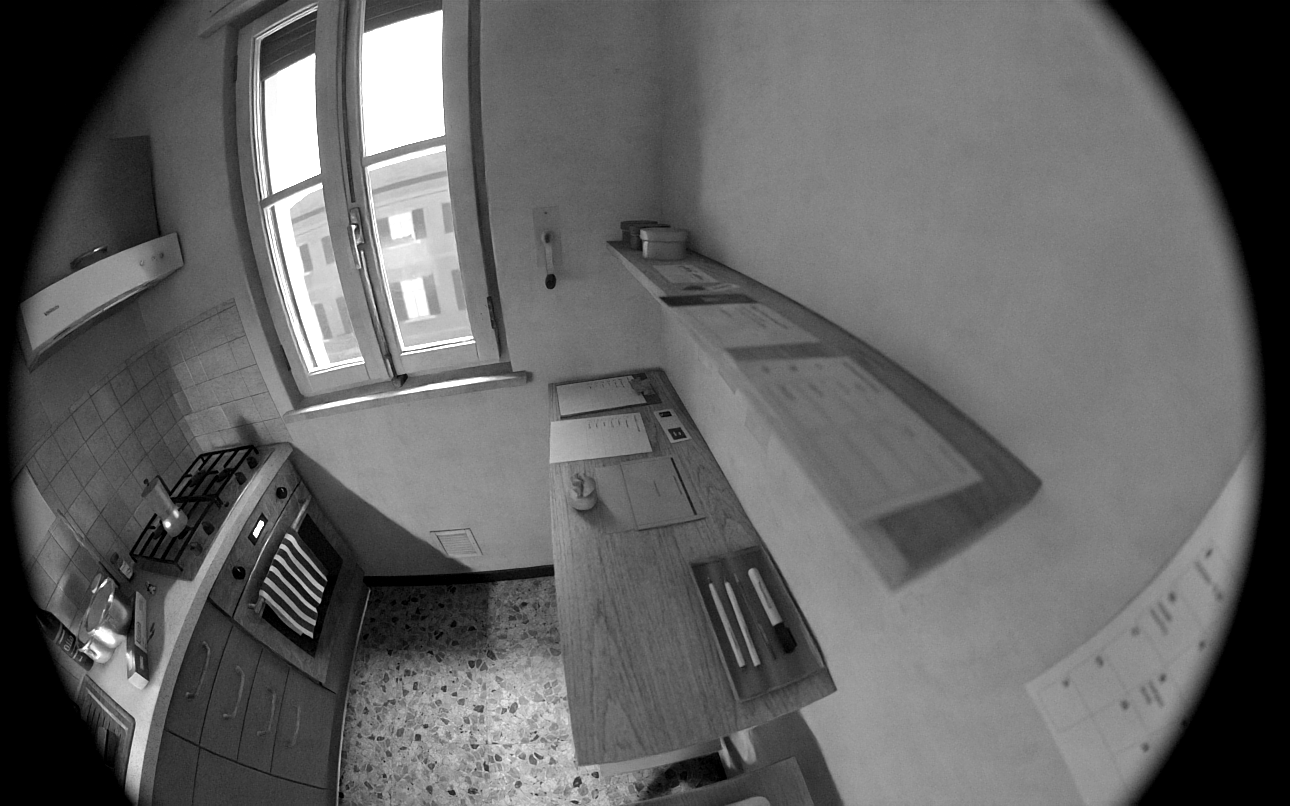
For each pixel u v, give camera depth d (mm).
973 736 140
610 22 528
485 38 495
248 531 663
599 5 494
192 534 488
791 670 374
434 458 1100
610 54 581
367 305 805
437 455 1096
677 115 607
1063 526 114
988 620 162
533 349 978
